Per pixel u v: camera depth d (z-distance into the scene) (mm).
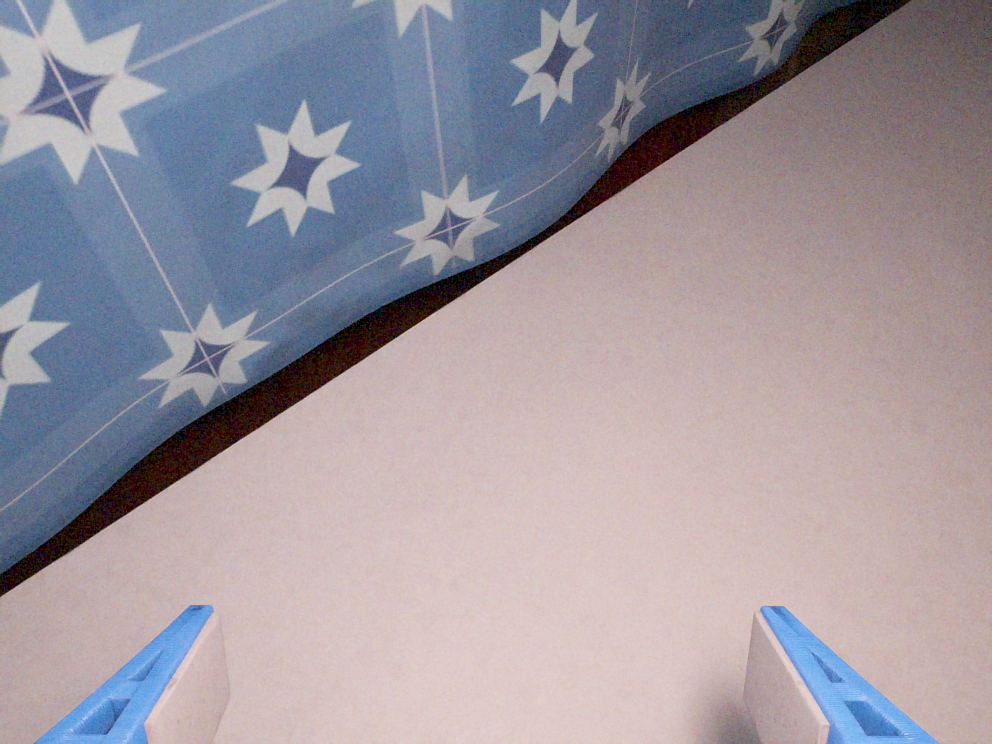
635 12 369
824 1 510
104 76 227
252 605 289
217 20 240
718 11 422
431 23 288
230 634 283
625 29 368
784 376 341
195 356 319
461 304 376
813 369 343
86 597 294
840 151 433
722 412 331
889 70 478
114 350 289
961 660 265
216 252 292
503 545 299
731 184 421
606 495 310
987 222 393
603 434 327
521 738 257
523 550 297
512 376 348
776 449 319
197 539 307
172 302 294
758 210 407
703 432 325
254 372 347
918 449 316
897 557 288
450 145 331
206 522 311
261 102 268
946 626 272
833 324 358
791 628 118
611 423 330
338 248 336
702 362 348
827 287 372
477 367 352
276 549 302
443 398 343
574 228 405
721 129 450
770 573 287
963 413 325
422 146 325
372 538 303
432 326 369
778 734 113
